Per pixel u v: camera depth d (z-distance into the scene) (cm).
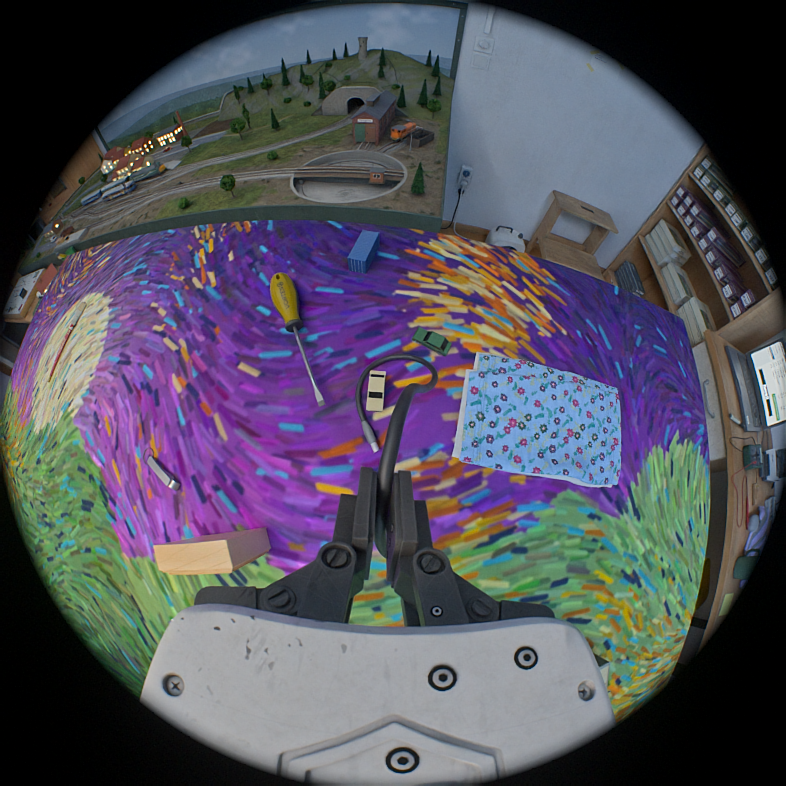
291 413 33.4
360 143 59.8
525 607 6.8
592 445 32.3
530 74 60.7
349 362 35.9
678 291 94.8
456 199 142.1
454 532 29.8
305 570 7.3
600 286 43.6
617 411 34.4
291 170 54.3
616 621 24.9
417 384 17.3
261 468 31.1
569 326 39.7
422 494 31.1
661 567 27.2
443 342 35.7
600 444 32.4
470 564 28.6
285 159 57.4
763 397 45.9
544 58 50.3
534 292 41.4
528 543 29.4
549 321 39.7
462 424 33.1
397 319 38.2
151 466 28.8
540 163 105.1
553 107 72.9
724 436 50.6
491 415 33.1
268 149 60.1
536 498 31.2
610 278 151.6
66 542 23.0
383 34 53.7
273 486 30.5
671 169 70.1
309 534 29.0
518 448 31.9
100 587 22.0
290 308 34.8
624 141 72.2
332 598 6.2
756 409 48.0
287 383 34.6
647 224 107.6
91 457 28.9
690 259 100.0
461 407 33.8
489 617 6.3
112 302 38.5
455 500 31.0
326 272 40.5
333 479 31.2
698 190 67.5
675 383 38.0
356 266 39.4
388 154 58.4
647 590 26.1
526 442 32.2
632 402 36.1
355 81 65.9
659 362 39.1
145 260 42.0
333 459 31.9
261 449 31.8
